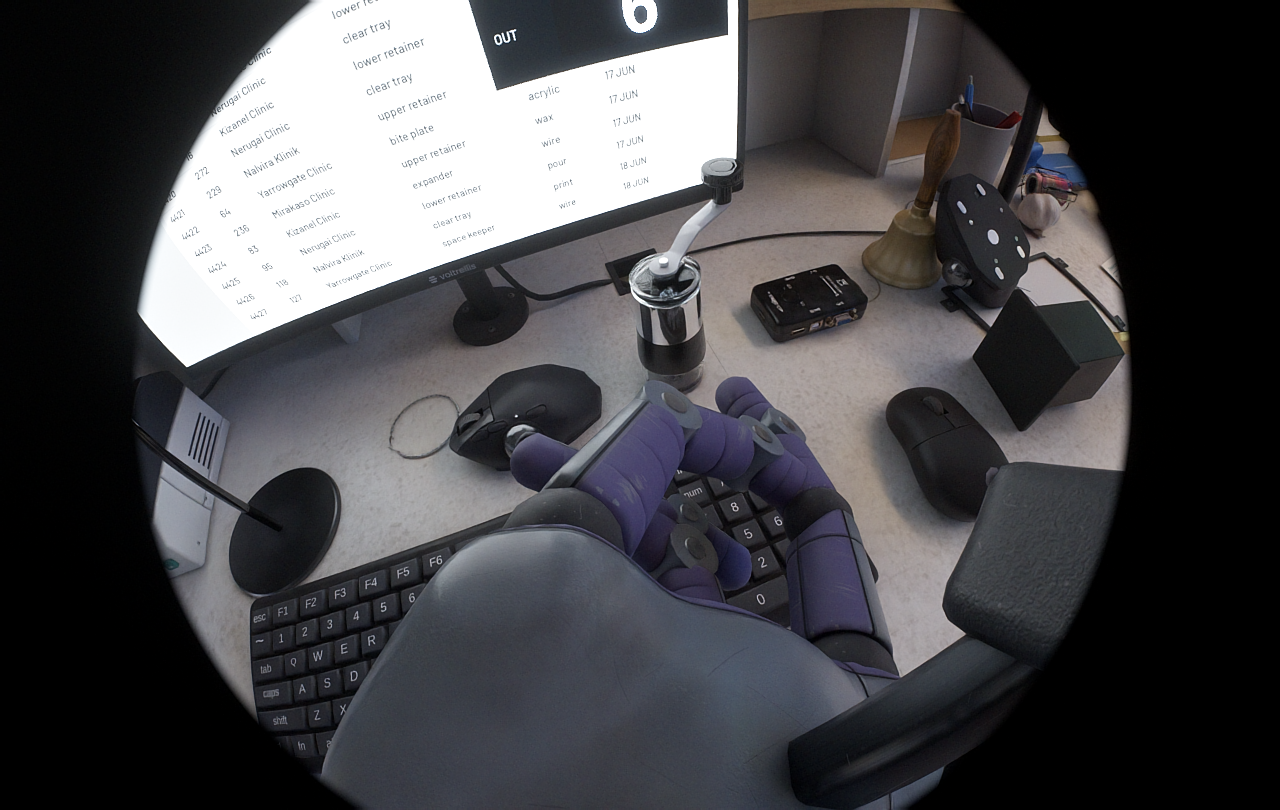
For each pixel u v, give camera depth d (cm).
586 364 41.2
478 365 43.2
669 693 5.1
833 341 38.8
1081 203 47.2
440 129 27.0
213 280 28.2
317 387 44.8
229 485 38.4
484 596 5.4
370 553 32.4
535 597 5.3
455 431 34.4
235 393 46.6
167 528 29.7
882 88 47.1
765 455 14.1
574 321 45.1
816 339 39.2
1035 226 43.3
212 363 33.0
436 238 32.4
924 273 40.7
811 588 10.5
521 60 25.5
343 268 31.6
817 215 50.6
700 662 5.5
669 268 29.5
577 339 43.4
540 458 14.9
